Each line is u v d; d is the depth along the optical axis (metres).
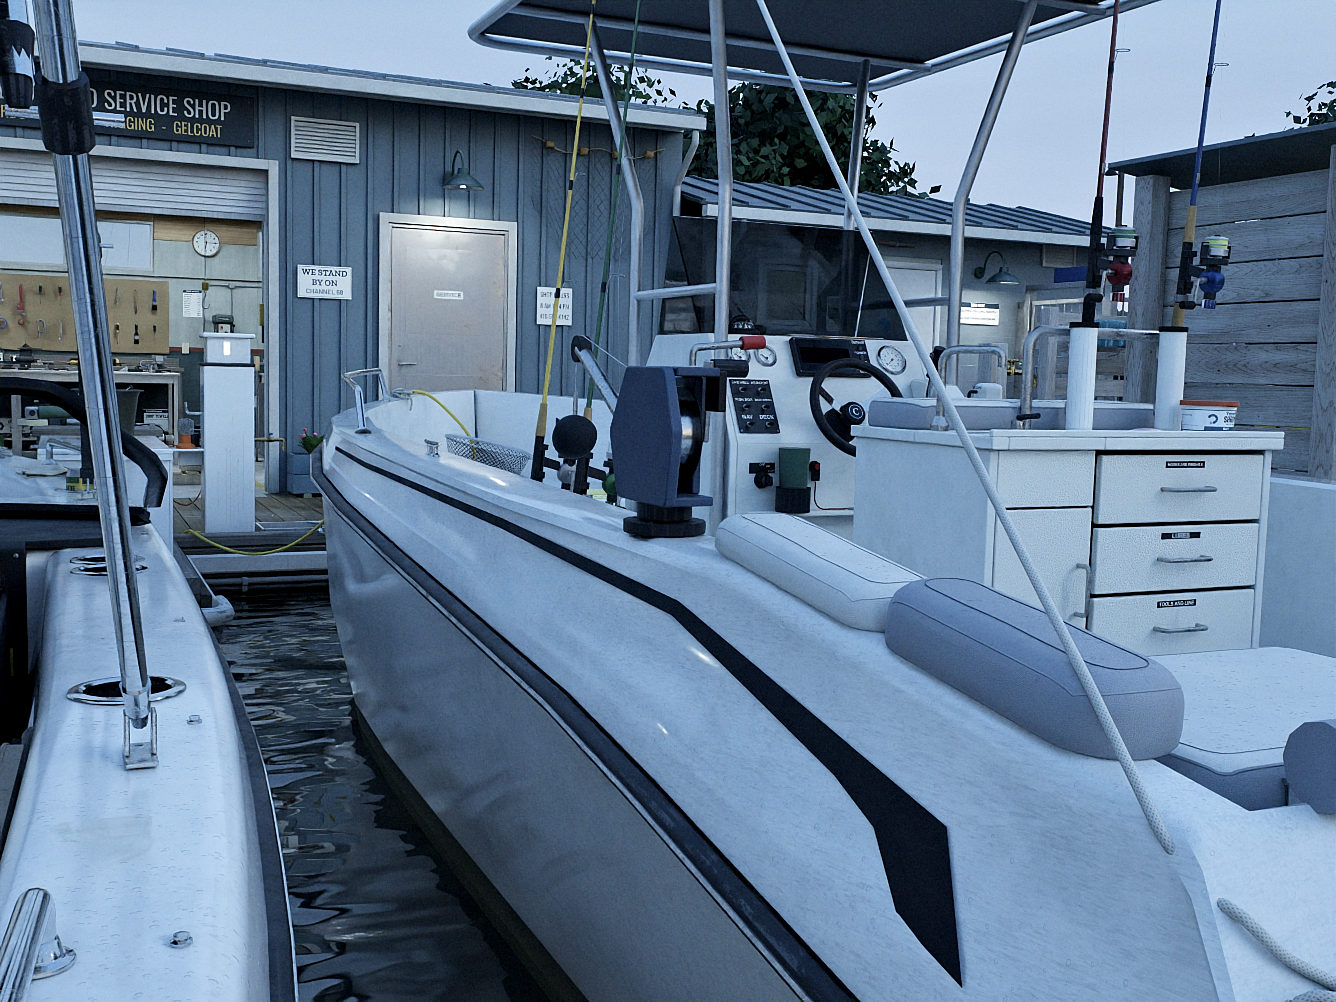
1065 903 1.236
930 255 12.370
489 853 2.925
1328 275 4.193
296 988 1.036
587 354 2.485
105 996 0.812
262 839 1.280
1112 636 2.765
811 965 1.474
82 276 0.892
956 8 3.979
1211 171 4.808
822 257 11.892
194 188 9.810
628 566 2.159
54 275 14.394
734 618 1.855
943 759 1.429
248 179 9.942
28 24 0.842
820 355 3.845
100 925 0.899
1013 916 1.280
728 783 1.725
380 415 5.807
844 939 1.462
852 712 1.578
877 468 2.945
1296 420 4.417
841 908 1.478
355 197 10.168
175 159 9.584
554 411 6.914
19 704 2.382
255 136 9.826
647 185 11.149
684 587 1.995
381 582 3.510
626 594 2.135
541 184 10.736
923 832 1.412
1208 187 4.738
